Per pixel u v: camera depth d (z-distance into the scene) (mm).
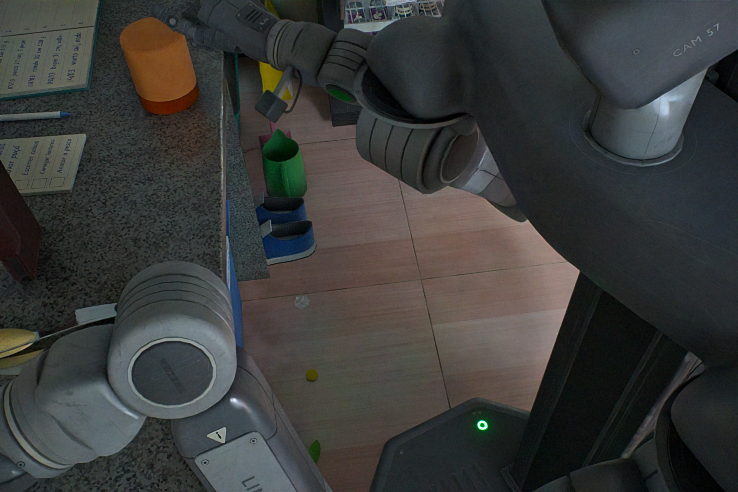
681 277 431
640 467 462
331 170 2156
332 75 758
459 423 1341
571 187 473
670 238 428
